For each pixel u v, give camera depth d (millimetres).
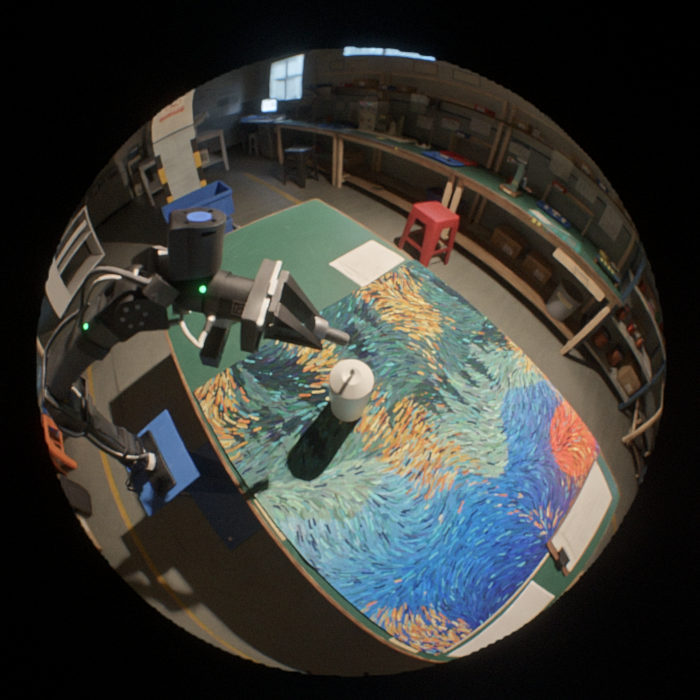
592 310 1627
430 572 379
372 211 2320
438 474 482
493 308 1755
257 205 2345
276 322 298
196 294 248
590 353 1636
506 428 536
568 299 1402
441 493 463
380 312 678
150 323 223
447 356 624
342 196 2472
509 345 648
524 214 1230
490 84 799
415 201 2283
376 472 483
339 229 876
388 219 2256
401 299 708
